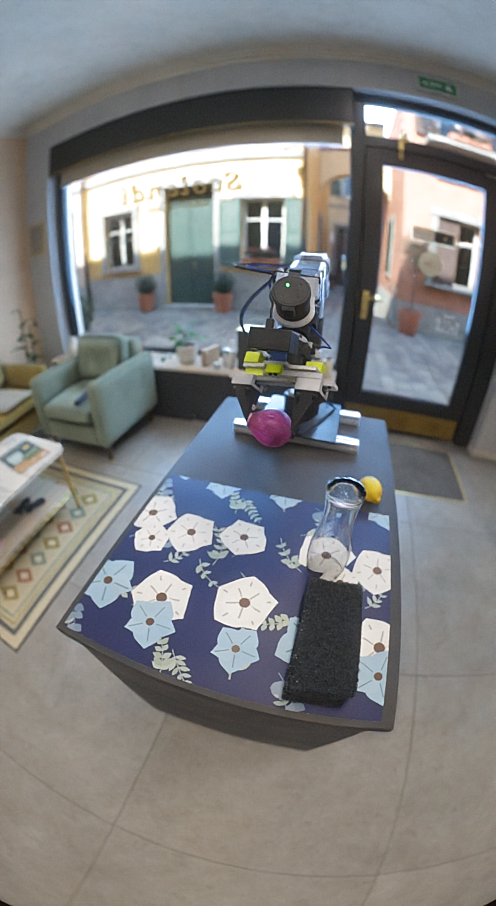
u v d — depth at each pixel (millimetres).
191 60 1072
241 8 501
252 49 966
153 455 2208
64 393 2085
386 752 701
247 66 1110
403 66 827
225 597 504
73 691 878
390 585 513
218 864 346
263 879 284
